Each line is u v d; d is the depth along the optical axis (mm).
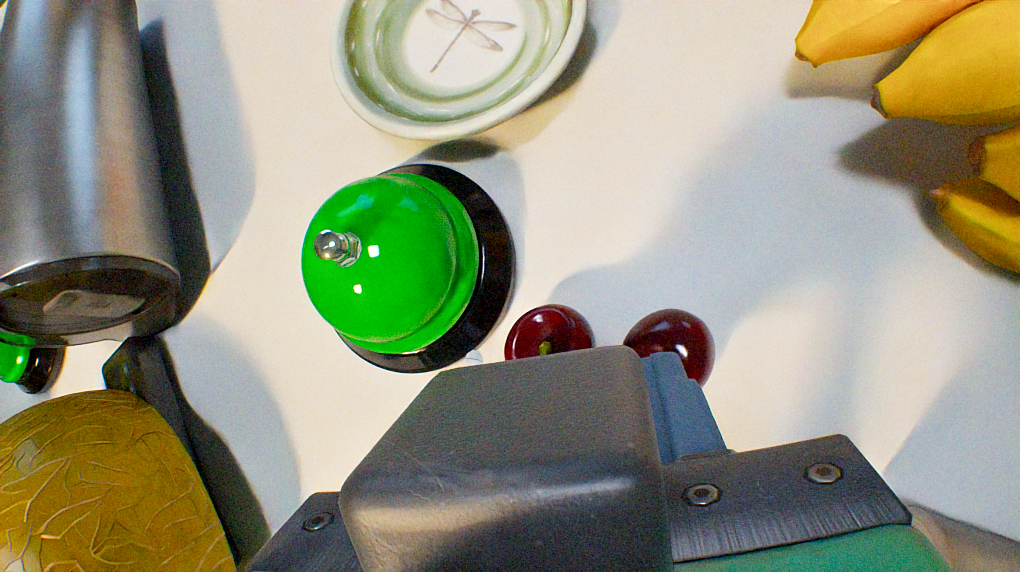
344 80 177
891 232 151
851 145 156
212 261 215
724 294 164
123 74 188
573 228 177
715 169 167
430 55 185
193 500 170
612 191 175
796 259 159
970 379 142
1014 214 118
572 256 177
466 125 163
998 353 139
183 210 221
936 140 148
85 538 134
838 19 121
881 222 152
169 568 150
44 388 240
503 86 175
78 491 140
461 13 183
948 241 146
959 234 134
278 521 200
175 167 225
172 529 157
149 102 211
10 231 140
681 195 169
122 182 172
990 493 137
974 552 93
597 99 178
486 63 179
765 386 160
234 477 207
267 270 207
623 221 173
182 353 217
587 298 175
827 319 156
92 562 132
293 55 211
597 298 174
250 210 211
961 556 92
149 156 194
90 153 163
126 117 183
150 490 158
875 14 112
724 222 165
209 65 224
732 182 165
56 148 154
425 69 185
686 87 170
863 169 154
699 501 54
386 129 171
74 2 175
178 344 218
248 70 217
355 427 193
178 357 217
